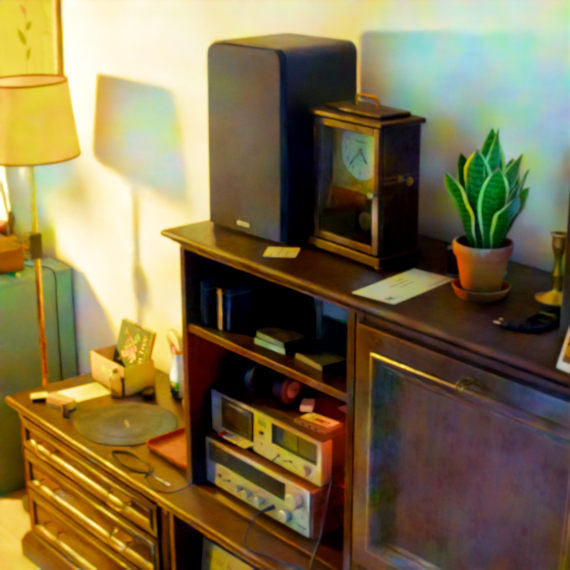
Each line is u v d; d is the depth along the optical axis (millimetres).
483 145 2434
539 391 2171
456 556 2443
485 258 2419
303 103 2781
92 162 4080
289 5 3150
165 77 3649
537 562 2270
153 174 3807
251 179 2865
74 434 3510
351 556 2739
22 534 4083
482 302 2462
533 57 2580
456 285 2519
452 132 2810
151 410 3672
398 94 2918
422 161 2904
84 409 3680
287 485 2914
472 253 2423
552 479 2200
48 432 3645
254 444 3032
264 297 3203
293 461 2921
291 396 3015
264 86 2761
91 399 3753
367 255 2670
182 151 3659
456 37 2736
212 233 2940
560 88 2543
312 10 3087
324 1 3045
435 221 2914
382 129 2550
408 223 2686
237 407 3048
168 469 3306
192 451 3166
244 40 2860
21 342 4254
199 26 3467
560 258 2449
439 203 2891
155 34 3643
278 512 2932
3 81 3905
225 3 3353
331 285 2564
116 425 3568
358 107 2659
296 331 2998
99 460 3367
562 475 2179
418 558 2533
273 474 2949
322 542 2898
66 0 4004
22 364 4279
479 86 2716
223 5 3362
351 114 2643
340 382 2693
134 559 3368
